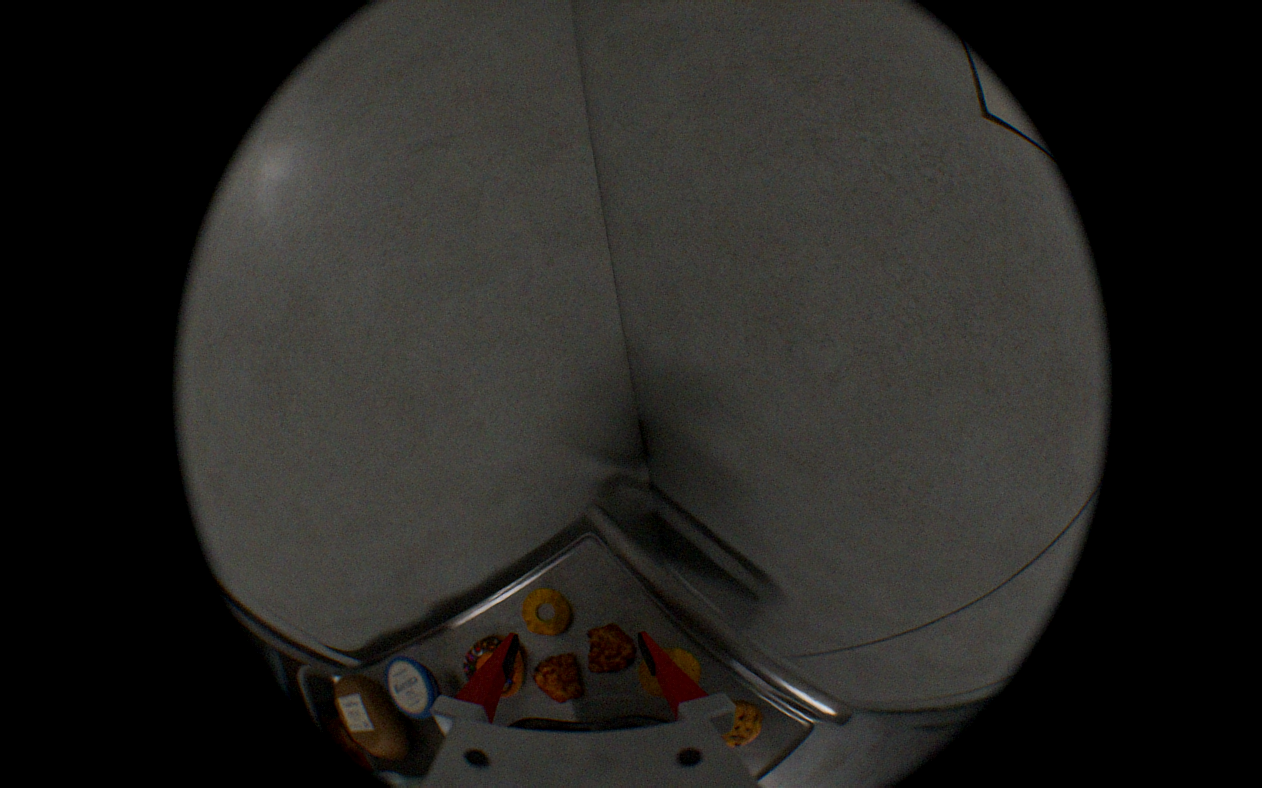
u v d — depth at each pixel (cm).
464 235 22.8
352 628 21.1
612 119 22.5
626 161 24.9
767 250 19.8
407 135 13.5
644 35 13.0
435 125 14.8
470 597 40.8
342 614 19.8
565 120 22.8
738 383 29.7
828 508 26.4
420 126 13.8
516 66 15.5
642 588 34.7
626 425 51.3
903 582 19.4
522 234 26.9
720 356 29.9
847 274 15.7
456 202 20.7
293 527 14.3
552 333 34.7
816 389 22.3
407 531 28.7
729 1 6.6
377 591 25.8
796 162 14.0
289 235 8.9
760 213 18.5
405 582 29.7
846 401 20.2
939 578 14.7
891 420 17.2
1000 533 8.3
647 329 37.8
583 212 30.2
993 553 8.7
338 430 19.3
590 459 48.5
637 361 43.9
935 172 7.0
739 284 23.6
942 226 8.6
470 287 25.6
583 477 49.2
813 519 29.1
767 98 12.0
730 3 6.8
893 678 21.9
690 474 48.4
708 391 34.3
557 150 24.4
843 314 17.4
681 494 55.8
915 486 16.6
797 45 7.4
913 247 11.0
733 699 20.4
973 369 10.1
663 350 37.4
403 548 28.6
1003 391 8.2
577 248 32.0
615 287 38.1
